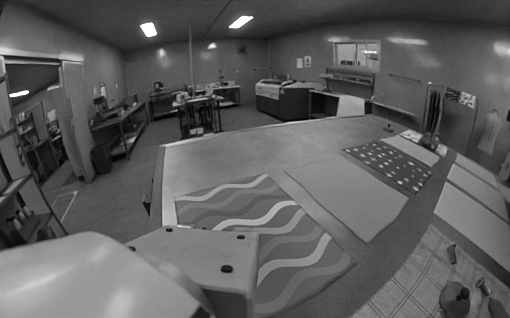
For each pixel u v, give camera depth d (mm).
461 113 1368
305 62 4973
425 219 327
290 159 698
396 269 236
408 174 542
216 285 62
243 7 2900
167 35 4195
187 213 441
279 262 312
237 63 6495
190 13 2844
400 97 2564
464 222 248
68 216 1397
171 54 5333
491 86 676
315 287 251
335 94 3696
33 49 561
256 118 5012
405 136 951
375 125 1152
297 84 4202
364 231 351
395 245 291
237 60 6440
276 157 717
